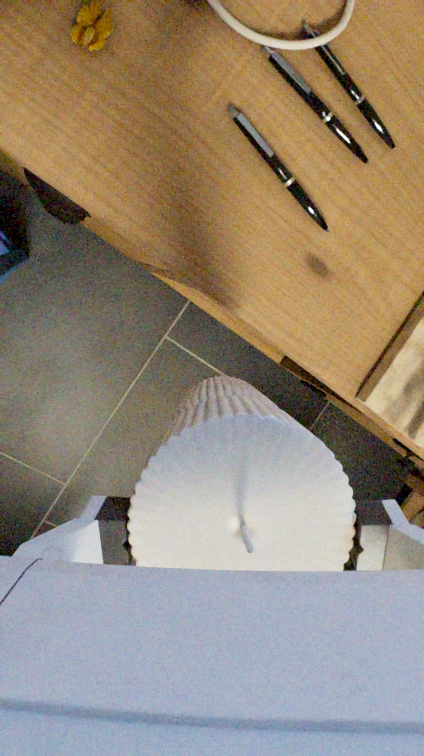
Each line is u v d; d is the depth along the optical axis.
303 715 0.066
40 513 1.347
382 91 0.394
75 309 1.215
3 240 0.993
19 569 0.099
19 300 1.164
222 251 0.393
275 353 1.274
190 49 0.338
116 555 0.140
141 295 1.258
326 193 0.406
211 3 0.328
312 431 1.560
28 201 1.103
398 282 0.456
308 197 0.391
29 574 0.098
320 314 0.439
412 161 0.423
